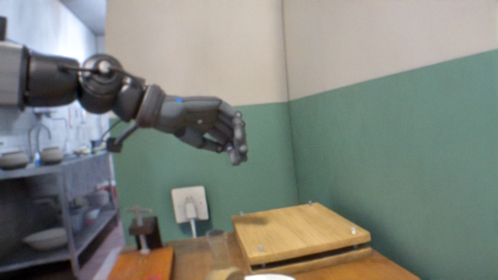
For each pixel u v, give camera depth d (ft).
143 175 3.051
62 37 12.935
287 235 1.982
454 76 1.385
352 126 2.266
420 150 1.633
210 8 3.347
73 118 13.962
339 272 1.760
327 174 2.771
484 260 1.317
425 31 1.530
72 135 13.653
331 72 2.520
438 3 1.435
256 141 3.517
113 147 1.680
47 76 1.282
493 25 1.193
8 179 8.342
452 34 1.381
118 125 2.961
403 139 1.752
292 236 1.960
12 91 1.187
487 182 1.277
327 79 2.601
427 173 1.601
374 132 2.011
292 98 3.501
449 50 1.406
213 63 3.361
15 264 7.274
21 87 1.207
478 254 1.345
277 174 3.594
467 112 1.340
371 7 1.929
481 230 1.322
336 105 2.471
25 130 9.437
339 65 2.383
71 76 1.357
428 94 1.542
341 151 2.468
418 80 1.597
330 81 2.552
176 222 3.164
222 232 1.111
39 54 1.293
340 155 2.492
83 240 8.999
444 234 1.528
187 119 1.800
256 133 3.518
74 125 14.030
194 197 3.156
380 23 1.859
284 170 3.624
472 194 1.353
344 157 2.431
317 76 2.789
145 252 1.871
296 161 3.561
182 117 1.742
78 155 11.557
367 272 1.739
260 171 3.525
